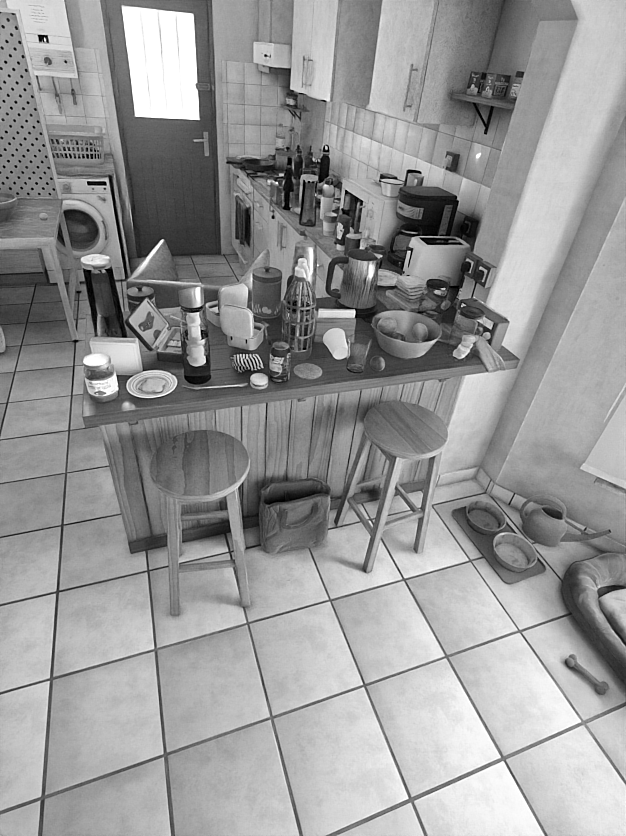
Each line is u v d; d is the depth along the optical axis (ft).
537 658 5.847
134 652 5.511
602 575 6.443
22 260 12.464
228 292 5.288
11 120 10.382
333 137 11.750
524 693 5.499
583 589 6.184
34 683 5.174
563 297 6.064
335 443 6.611
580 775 4.899
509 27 6.256
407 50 6.684
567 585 6.358
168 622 5.826
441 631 6.018
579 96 4.722
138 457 5.623
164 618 5.861
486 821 4.537
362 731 5.057
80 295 12.712
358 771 4.772
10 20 9.463
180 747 4.814
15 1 10.411
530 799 4.702
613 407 6.211
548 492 7.350
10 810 4.328
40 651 5.436
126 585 6.169
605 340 5.898
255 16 12.507
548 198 5.328
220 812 4.431
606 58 4.580
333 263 5.752
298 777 4.692
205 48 12.575
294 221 9.502
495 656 5.818
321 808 4.515
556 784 4.819
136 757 4.715
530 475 7.395
